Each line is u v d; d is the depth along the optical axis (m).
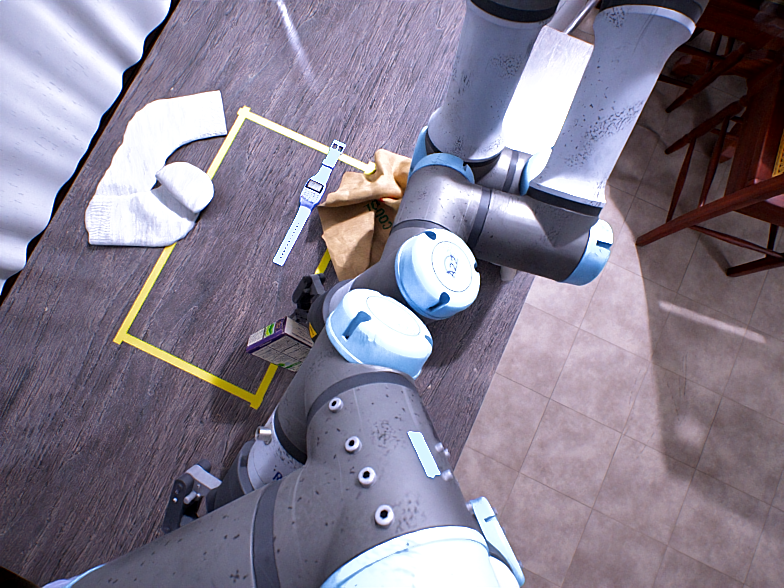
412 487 0.119
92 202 0.571
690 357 1.335
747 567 1.253
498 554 0.341
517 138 0.603
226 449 0.545
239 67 0.616
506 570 0.324
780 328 1.348
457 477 1.284
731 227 1.392
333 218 0.580
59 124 0.546
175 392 0.554
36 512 0.534
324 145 0.600
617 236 1.386
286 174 0.595
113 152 0.598
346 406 0.152
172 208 0.577
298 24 0.626
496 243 0.282
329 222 0.575
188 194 0.554
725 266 1.374
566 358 1.333
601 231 0.277
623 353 1.336
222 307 0.569
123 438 0.546
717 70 1.204
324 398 0.163
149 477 0.540
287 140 0.602
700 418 1.310
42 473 0.540
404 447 0.133
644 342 1.340
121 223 0.568
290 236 0.580
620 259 1.376
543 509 1.272
